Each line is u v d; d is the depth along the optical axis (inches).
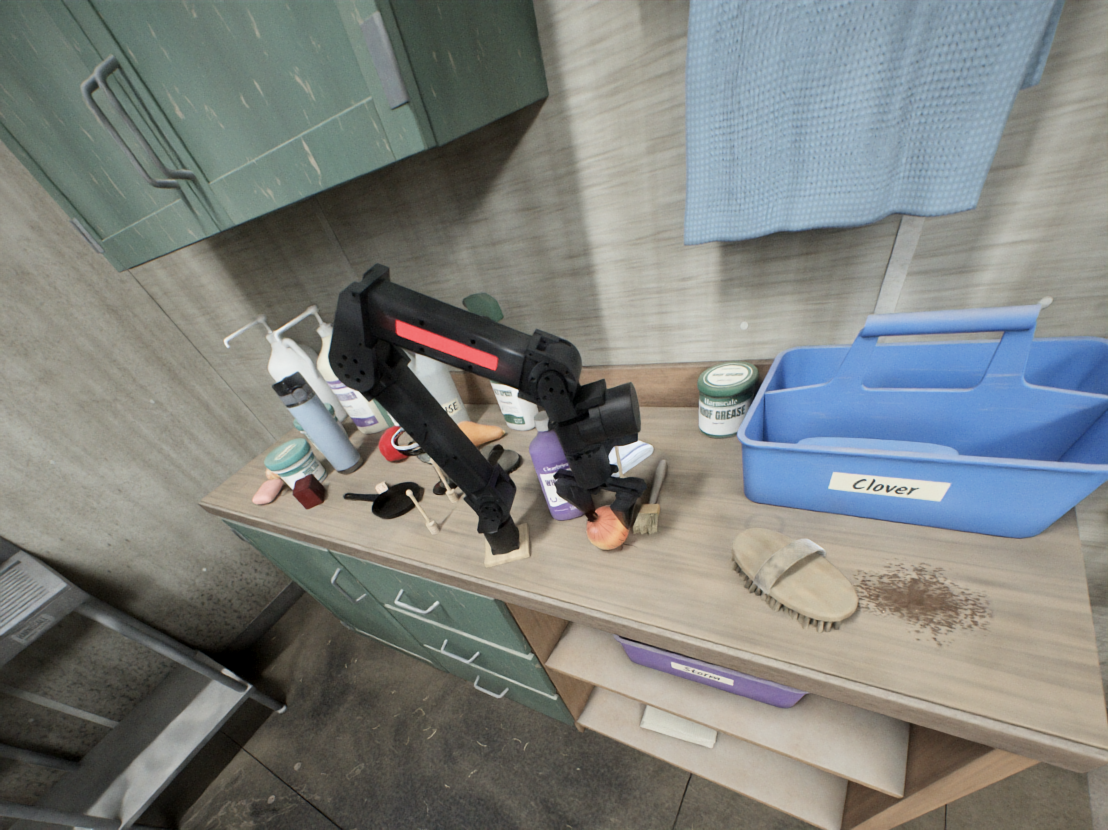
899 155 19.05
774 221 22.54
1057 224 20.68
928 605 20.37
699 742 48.08
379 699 69.99
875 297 25.82
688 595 24.39
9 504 56.38
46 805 63.58
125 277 60.27
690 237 24.42
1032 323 18.32
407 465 43.17
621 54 22.92
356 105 19.74
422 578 35.86
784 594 21.03
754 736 32.82
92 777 64.63
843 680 19.35
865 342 21.93
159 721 68.33
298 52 19.34
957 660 18.57
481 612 35.52
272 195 25.57
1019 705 16.96
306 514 42.44
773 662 20.72
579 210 29.41
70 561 62.41
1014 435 21.86
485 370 19.64
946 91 17.18
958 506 21.15
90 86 24.29
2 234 51.04
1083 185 19.51
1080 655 17.47
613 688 38.41
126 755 65.59
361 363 19.61
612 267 31.24
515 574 29.22
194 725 65.70
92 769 65.67
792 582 21.33
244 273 49.82
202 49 21.15
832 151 19.67
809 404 25.58
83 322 58.00
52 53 25.22
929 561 21.76
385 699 69.66
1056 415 20.46
